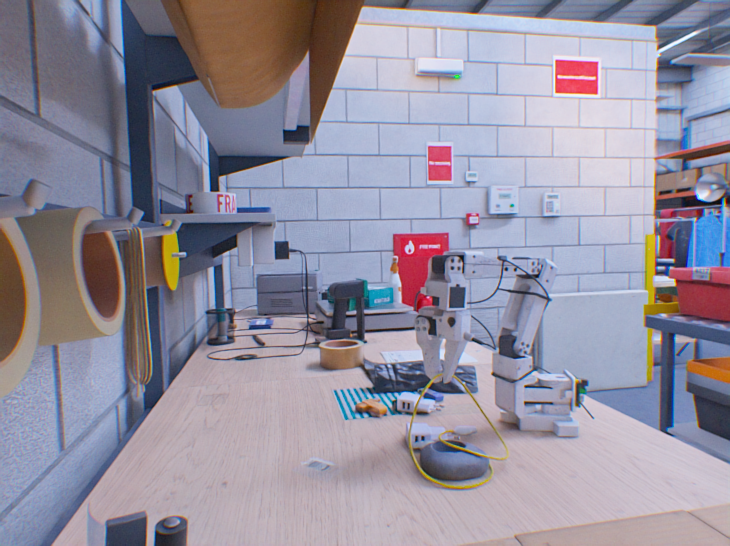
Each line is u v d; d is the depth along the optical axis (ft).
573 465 1.907
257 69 1.386
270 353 4.046
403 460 1.989
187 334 5.177
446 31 11.014
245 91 1.537
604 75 11.829
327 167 10.698
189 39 1.178
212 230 3.199
